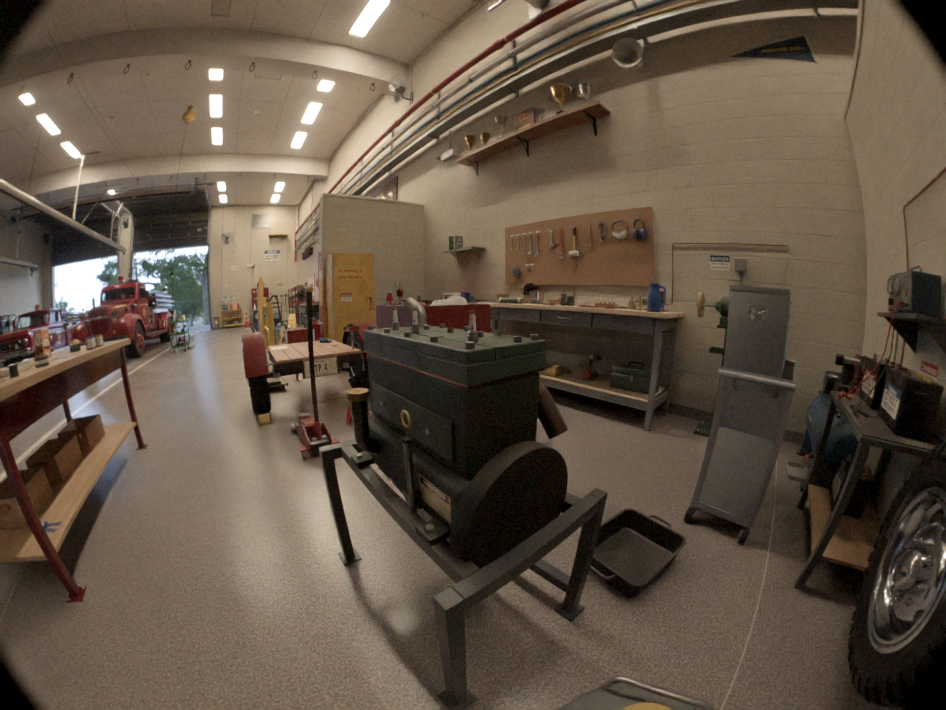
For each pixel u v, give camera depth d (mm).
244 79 4337
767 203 1632
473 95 3907
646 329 2179
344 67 4367
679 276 2370
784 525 955
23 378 396
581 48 2264
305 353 2655
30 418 438
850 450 859
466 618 844
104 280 17137
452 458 630
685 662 541
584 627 769
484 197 4088
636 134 2358
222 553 958
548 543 593
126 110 3274
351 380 1015
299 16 3071
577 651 682
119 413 2167
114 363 1350
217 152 7176
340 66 4313
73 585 385
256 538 1103
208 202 10649
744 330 984
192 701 324
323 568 1015
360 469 885
